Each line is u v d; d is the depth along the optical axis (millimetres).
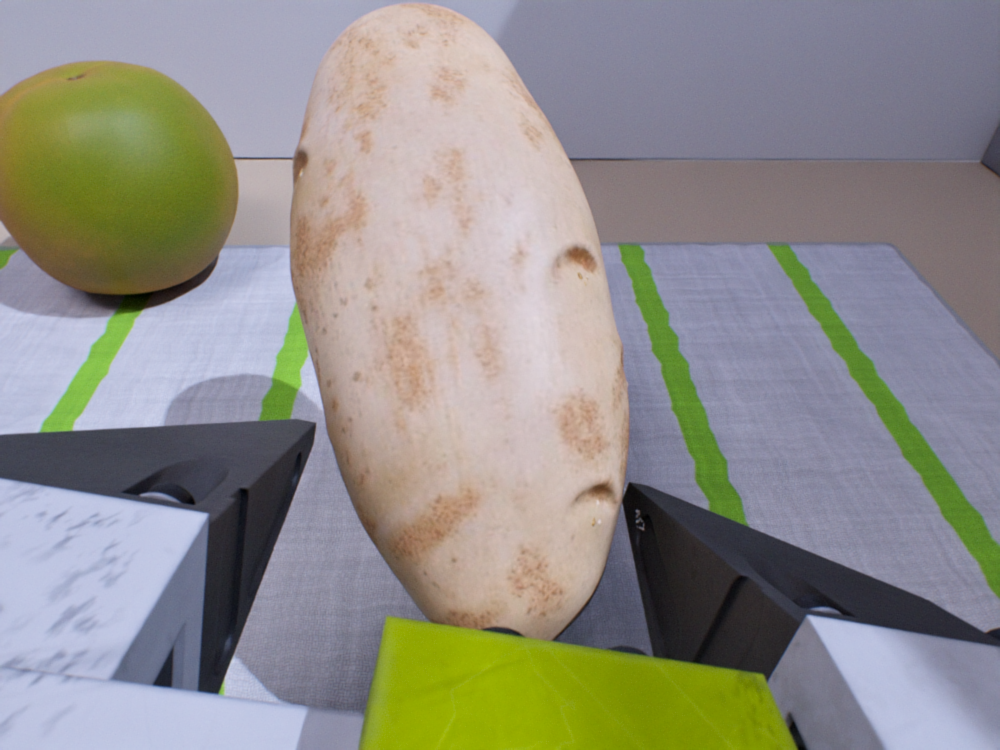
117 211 261
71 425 254
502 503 110
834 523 229
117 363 280
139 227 267
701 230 378
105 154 254
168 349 288
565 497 112
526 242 118
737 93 420
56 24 374
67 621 52
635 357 292
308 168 129
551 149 129
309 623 198
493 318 114
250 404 264
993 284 345
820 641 71
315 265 123
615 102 420
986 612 206
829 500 237
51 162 251
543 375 114
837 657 69
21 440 81
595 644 195
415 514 112
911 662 71
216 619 79
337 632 196
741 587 90
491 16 383
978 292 339
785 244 367
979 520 232
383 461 114
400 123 123
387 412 114
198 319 304
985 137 448
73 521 61
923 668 71
